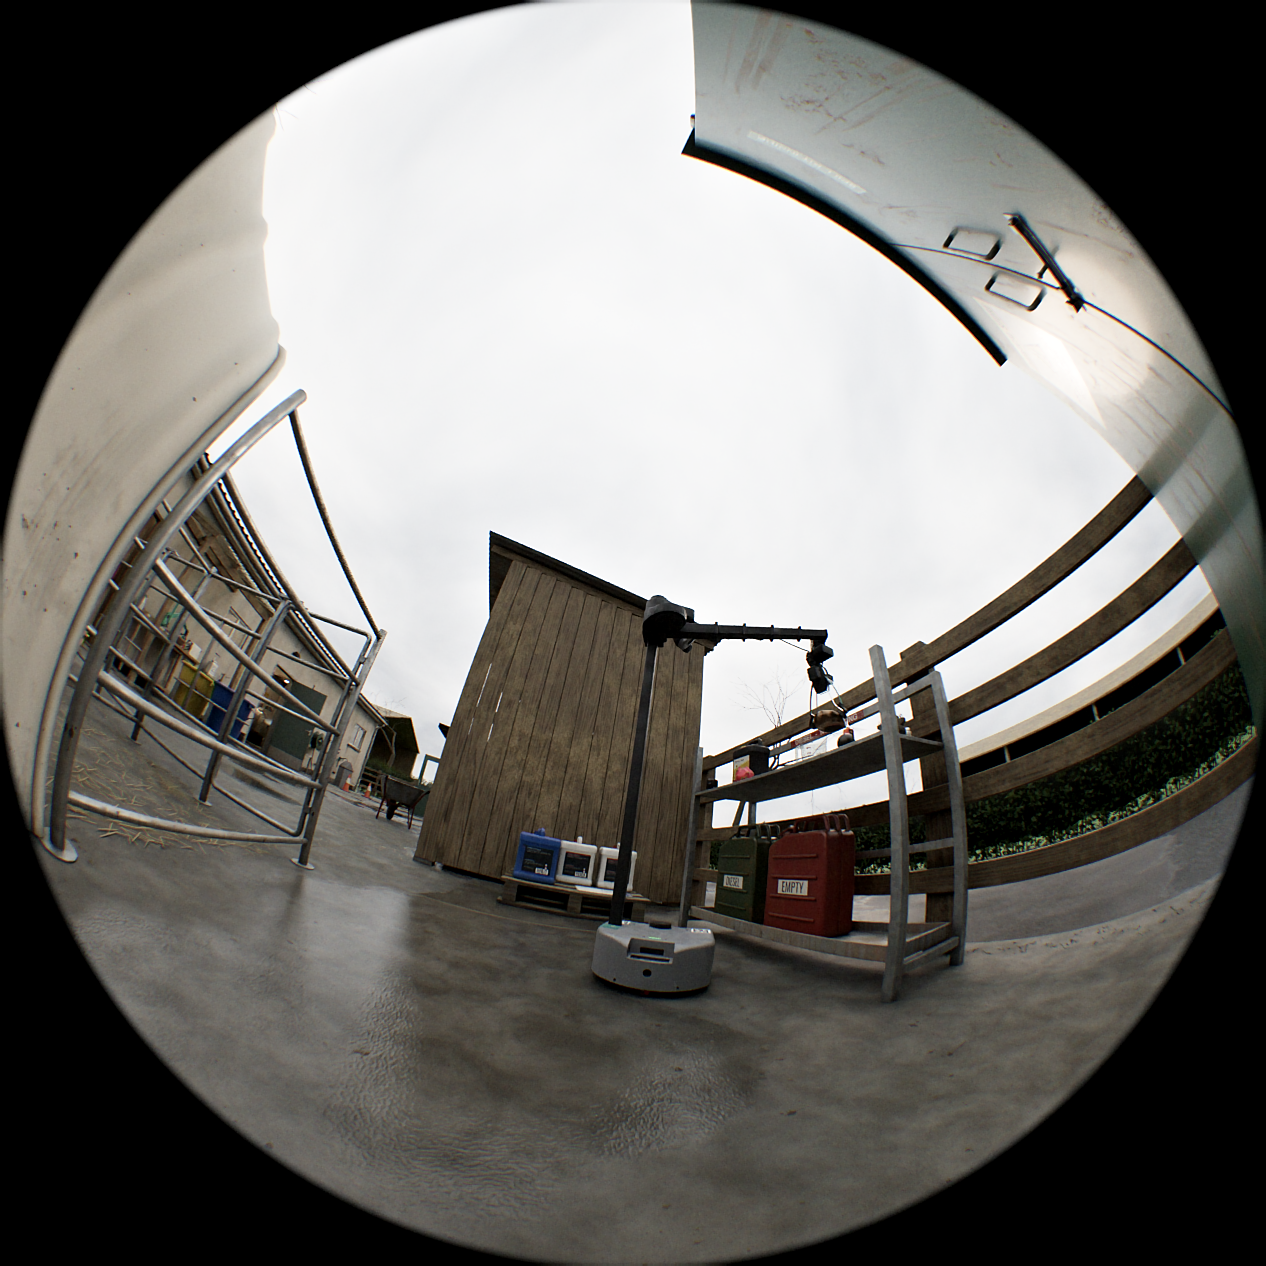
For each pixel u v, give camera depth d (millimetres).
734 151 417
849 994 579
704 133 350
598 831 2510
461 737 2528
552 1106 211
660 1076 314
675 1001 649
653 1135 166
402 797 4239
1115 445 337
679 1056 381
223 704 1015
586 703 2982
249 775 2069
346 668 1135
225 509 3350
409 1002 383
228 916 290
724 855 1616
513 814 2479
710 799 2571
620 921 935
